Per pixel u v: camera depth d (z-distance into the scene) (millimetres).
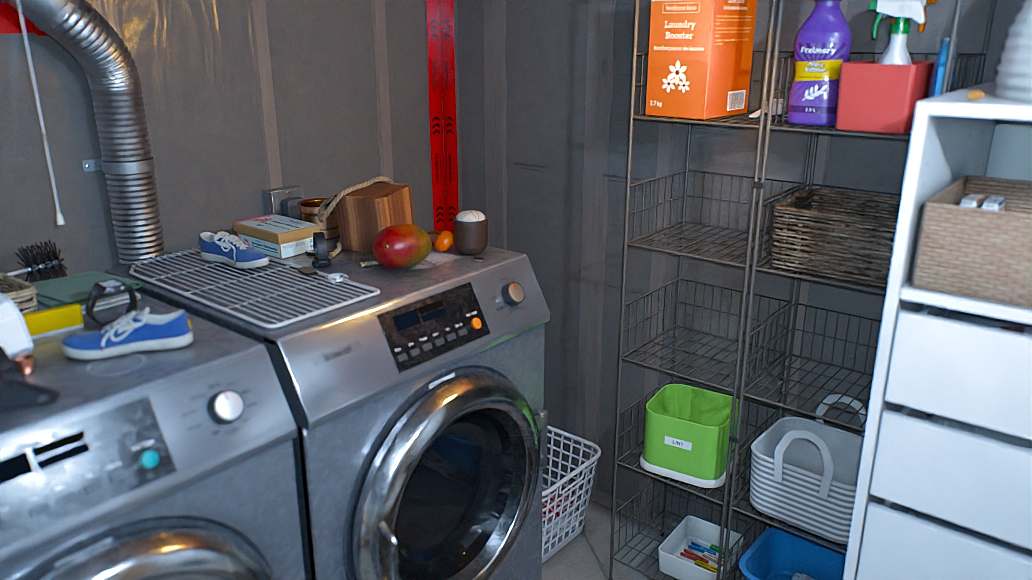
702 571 2030
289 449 1341
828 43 1555
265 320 1430
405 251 1659
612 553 2179
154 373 1214
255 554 1285
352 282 1619
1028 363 1176
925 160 1222
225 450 1231
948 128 1299
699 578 2043
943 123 1264
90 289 1502
